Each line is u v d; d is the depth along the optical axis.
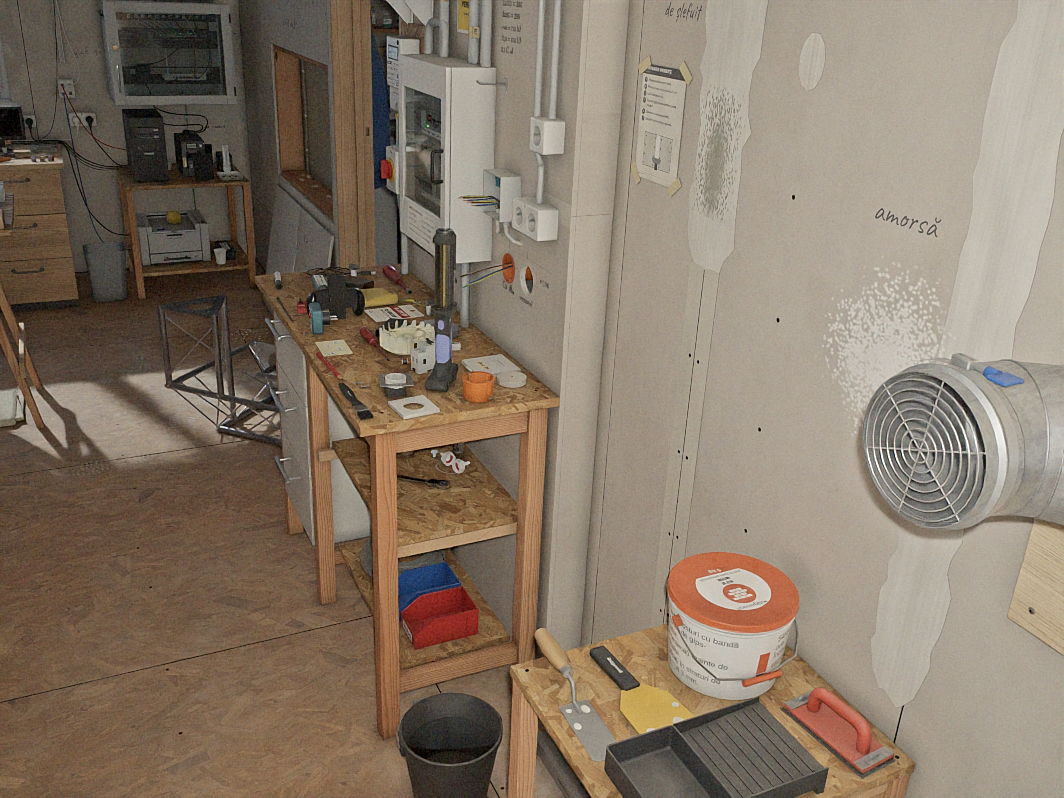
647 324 1.967
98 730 2.331
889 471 1.011
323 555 2.762
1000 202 1.188
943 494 0.920
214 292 5.397
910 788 1.465
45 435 3.727
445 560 2.735
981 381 0.907
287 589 2.886
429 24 2.478
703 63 1.684
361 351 2.346
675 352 1.888
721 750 1.411
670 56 1.771
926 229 1.297
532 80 2.062
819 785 1.370
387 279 2.890
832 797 1.377
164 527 3.168
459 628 2.407
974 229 1.227
